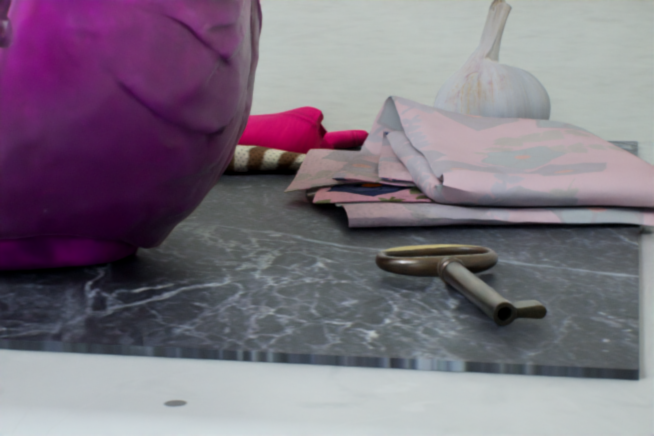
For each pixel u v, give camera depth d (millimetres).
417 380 302
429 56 856
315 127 637
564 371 302
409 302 364
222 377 306
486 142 547
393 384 299
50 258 397
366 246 441
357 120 873
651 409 279
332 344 323
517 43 843
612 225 474
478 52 641
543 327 336
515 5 840
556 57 840
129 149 373
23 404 288
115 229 391
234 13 390
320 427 272
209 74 383
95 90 362
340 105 874
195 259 424
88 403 288
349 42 866
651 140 836
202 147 391
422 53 857
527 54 843
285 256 427
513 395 290
